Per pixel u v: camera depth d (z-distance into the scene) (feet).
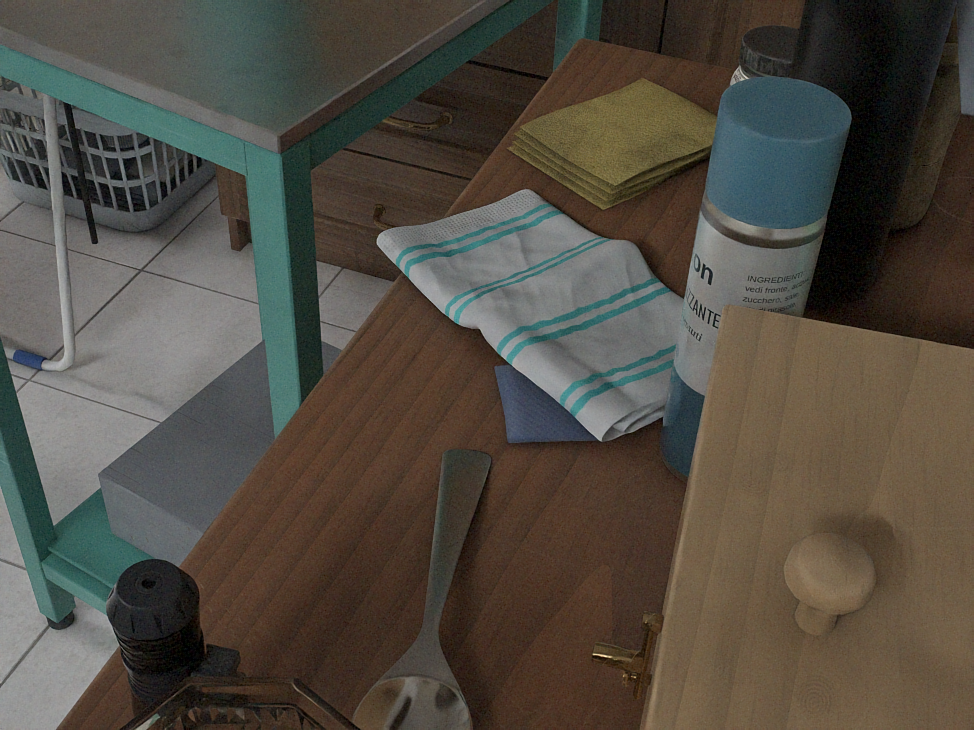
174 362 6.349
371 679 1.663
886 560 1.269
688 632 1.192
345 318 6.663
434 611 1.685
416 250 2.304
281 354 3.163
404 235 2.333
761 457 1.374
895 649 1.185
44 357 6.255
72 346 6.111
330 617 1.737
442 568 1.746
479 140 5.955
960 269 2.414
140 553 4.771
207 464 4.678
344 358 2.152
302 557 1.817
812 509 1.318
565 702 1.647
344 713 1.623
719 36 5.205
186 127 2.885
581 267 2.265
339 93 2.868
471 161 6.027
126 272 6.900
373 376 2.120
